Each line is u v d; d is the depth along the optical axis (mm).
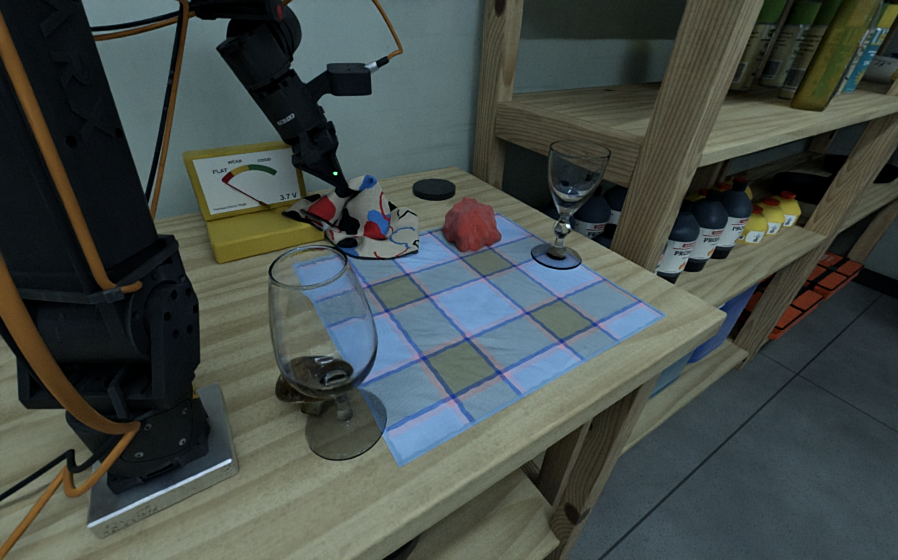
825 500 1109
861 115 773
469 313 431
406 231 570
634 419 568
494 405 331
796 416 1344
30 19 158
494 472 296
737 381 1466
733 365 1400
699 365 1394
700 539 1014
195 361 250
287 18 438
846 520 1066
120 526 242
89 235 174
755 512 1075
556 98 793
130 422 197
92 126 186
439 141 822
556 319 428
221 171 504
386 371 358
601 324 424
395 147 774
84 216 185
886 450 1247
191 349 246
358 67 449
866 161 1066
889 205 1810
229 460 266
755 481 1148
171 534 244
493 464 290
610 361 380
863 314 1838
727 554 988
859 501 1110
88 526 231
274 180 545
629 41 978
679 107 471
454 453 295
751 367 1529
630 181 556
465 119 830
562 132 630
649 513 1063
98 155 191
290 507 259
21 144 149
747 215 968
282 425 309
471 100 815
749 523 1051
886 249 1940
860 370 1536
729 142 548
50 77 166
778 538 1022
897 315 1840
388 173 794
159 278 229
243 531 246
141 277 211
